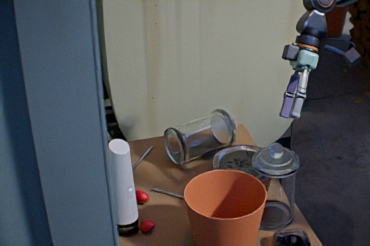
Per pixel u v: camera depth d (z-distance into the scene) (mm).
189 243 1128
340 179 2655
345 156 2801
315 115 3099
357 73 3491
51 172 641
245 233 1050
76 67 594
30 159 634
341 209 2485
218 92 1543
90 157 646
